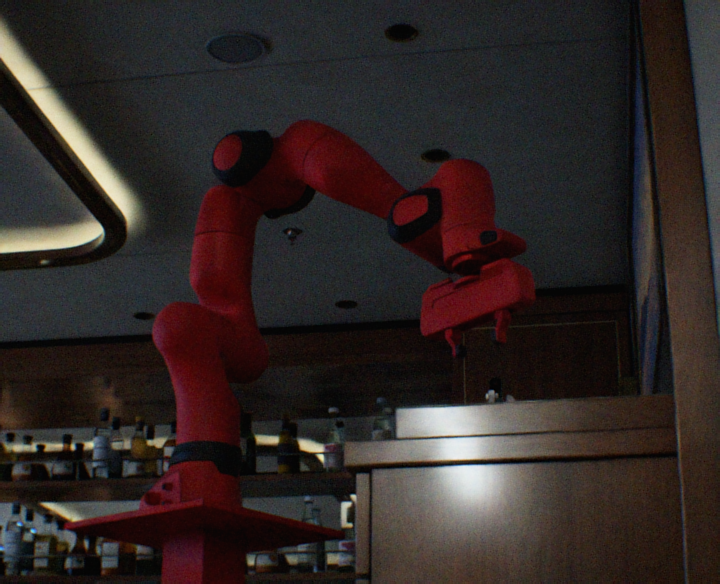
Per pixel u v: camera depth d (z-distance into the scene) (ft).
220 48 10.697
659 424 5.627
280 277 15.294
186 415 7.736
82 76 11.128
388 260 14.819
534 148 12.327
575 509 5.565
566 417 5.707
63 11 10.203
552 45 10.661
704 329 5.292
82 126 11.948
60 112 11.703
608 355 15.110
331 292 15.720
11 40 10.582
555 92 11.363
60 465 17.426
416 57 10.859
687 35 5.763
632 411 5.666
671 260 5.415
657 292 8.335
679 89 5.671
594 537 5.511
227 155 7.901
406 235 7.181
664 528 5.474
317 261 14.854
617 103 11.522
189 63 10.949
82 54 10.800
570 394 15.030
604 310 15.303
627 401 5.685
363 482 5.765
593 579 5.452
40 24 10.370
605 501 5.555
